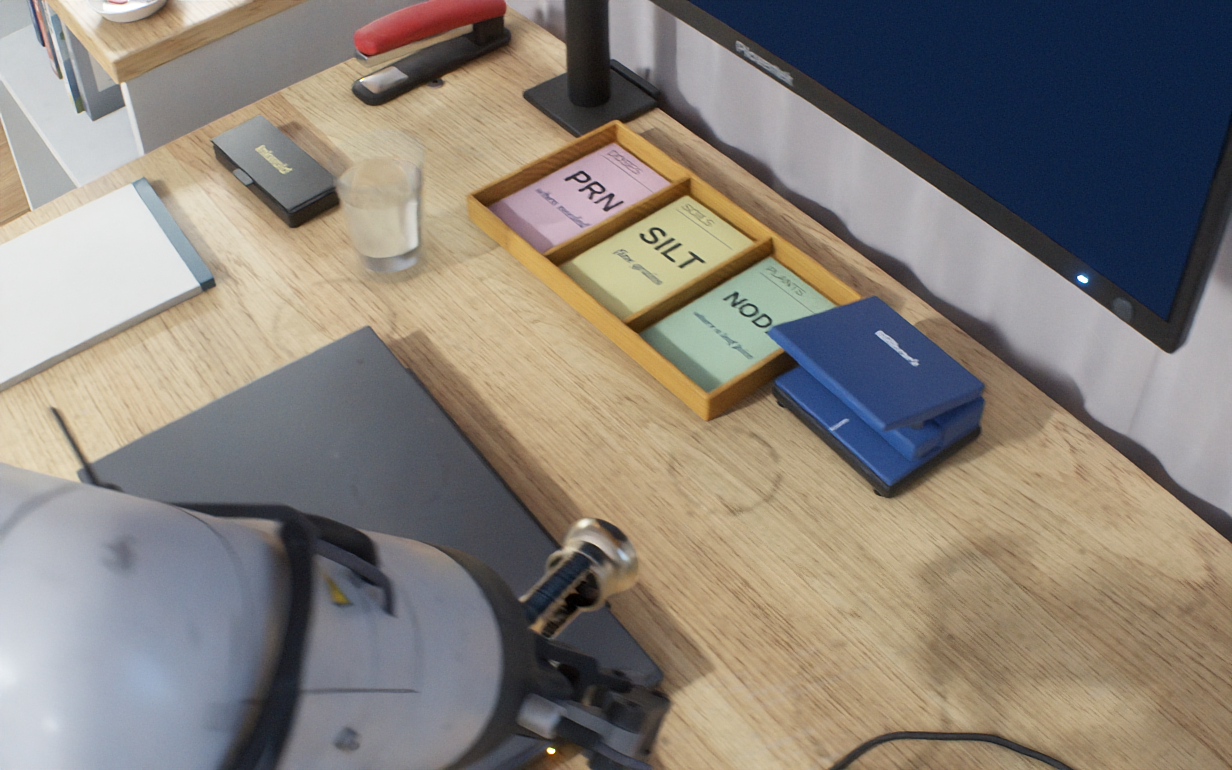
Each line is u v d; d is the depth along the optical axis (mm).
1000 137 604
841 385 789
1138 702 720
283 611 272
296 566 267
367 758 348
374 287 957
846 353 817
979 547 797
